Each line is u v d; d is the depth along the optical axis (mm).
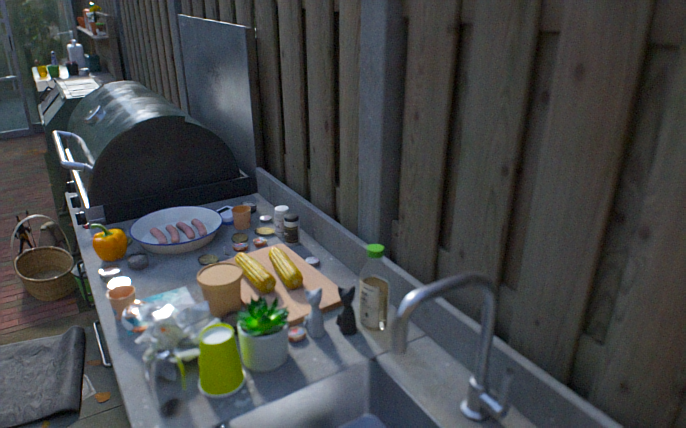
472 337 975
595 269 809
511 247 982
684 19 620
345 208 1457
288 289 1236
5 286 2950
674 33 634
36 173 4715
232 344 935
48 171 4759
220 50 1865
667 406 734
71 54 4536
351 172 1382
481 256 1013
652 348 738
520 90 845
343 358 1036
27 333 2555
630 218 761
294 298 1201
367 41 1142
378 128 1178
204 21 1949
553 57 814
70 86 3305
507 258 997
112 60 3941
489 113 914
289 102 1625
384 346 1069
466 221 1027
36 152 5287
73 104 3013
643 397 766
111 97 1915
